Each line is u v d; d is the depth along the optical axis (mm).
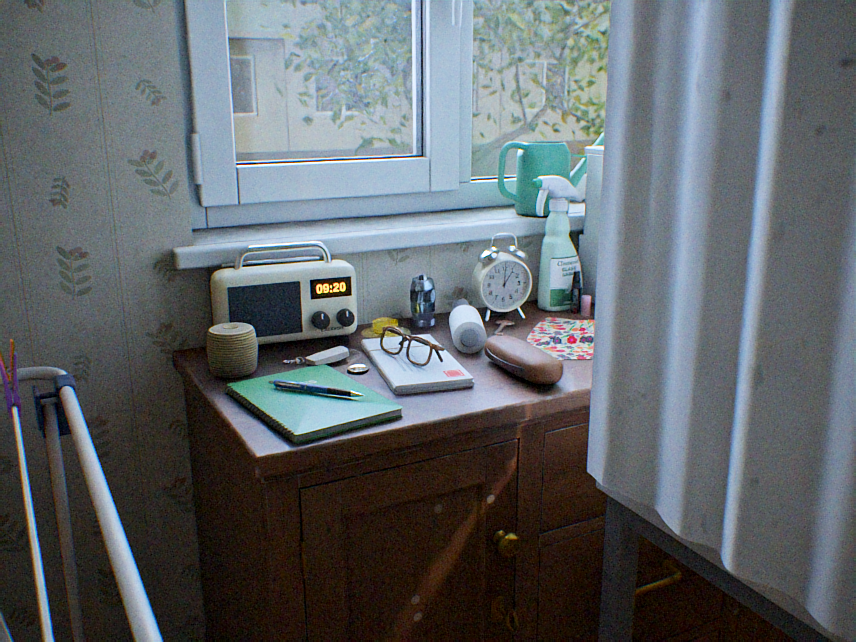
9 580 1290
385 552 1064
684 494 859
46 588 1320
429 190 1586
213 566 1310
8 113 1136
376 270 1458
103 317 1260
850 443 679
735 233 768
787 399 736
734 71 738
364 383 1158
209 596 1377
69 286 1227
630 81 858
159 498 1372
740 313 777
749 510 780
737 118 745
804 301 709
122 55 1185
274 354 1286
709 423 824
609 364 946
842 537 697
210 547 1311
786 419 741
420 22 1521
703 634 1422
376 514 1052
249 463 953
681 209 827
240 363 1169
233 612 1218
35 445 1259
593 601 1270
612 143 897
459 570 1133
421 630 1124
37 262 1198
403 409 1064
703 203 787
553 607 1232
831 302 689
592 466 1007
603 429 971
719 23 743
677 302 845
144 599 591
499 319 1477
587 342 1321
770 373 740
